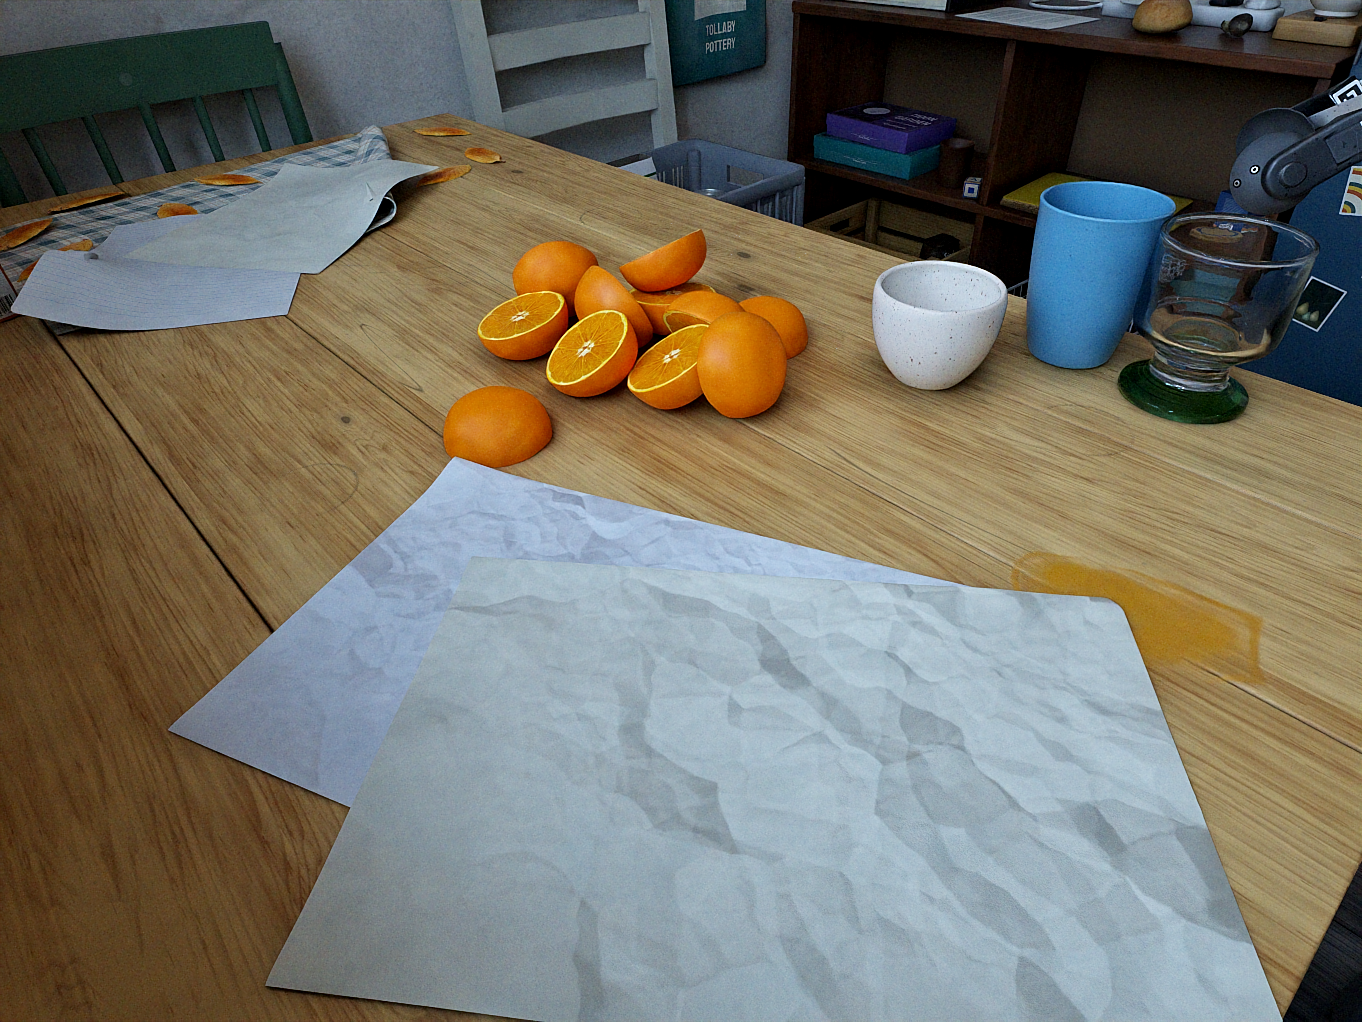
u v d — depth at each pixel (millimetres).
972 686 395
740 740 375
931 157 1904
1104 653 409
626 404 608
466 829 345
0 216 974
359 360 672
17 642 438
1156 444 551
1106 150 1825
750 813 346
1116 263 566
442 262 829
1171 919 309
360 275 808
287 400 626
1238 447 546
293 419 604
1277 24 1362
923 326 562
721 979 296
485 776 364
